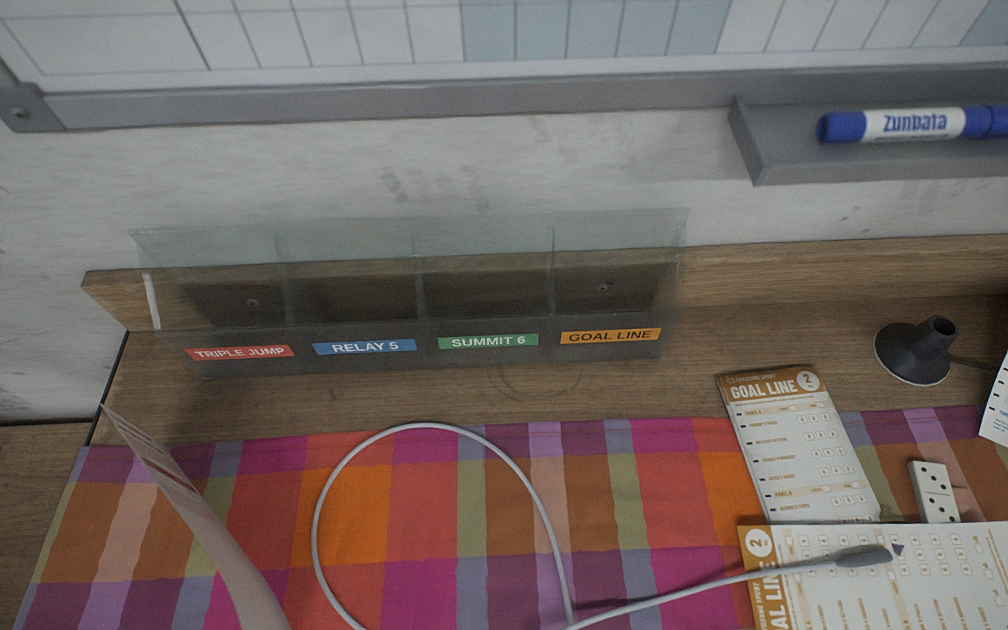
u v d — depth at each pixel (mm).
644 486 431
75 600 390
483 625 381
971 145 316
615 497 427
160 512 422
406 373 484
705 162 395
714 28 294
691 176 405
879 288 509
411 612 386
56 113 313
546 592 392
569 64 308
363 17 280
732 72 315
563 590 388
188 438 453
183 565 402
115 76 300
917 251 466
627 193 417
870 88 326
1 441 660
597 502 425
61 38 281
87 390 635
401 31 287
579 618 384
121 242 433
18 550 596
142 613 386
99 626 382
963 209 451
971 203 445
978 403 468
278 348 442
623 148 380
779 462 435
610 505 424
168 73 300
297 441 451
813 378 473
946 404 468
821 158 311
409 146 370
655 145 380
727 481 433
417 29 287
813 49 307
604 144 377
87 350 563
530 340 451
